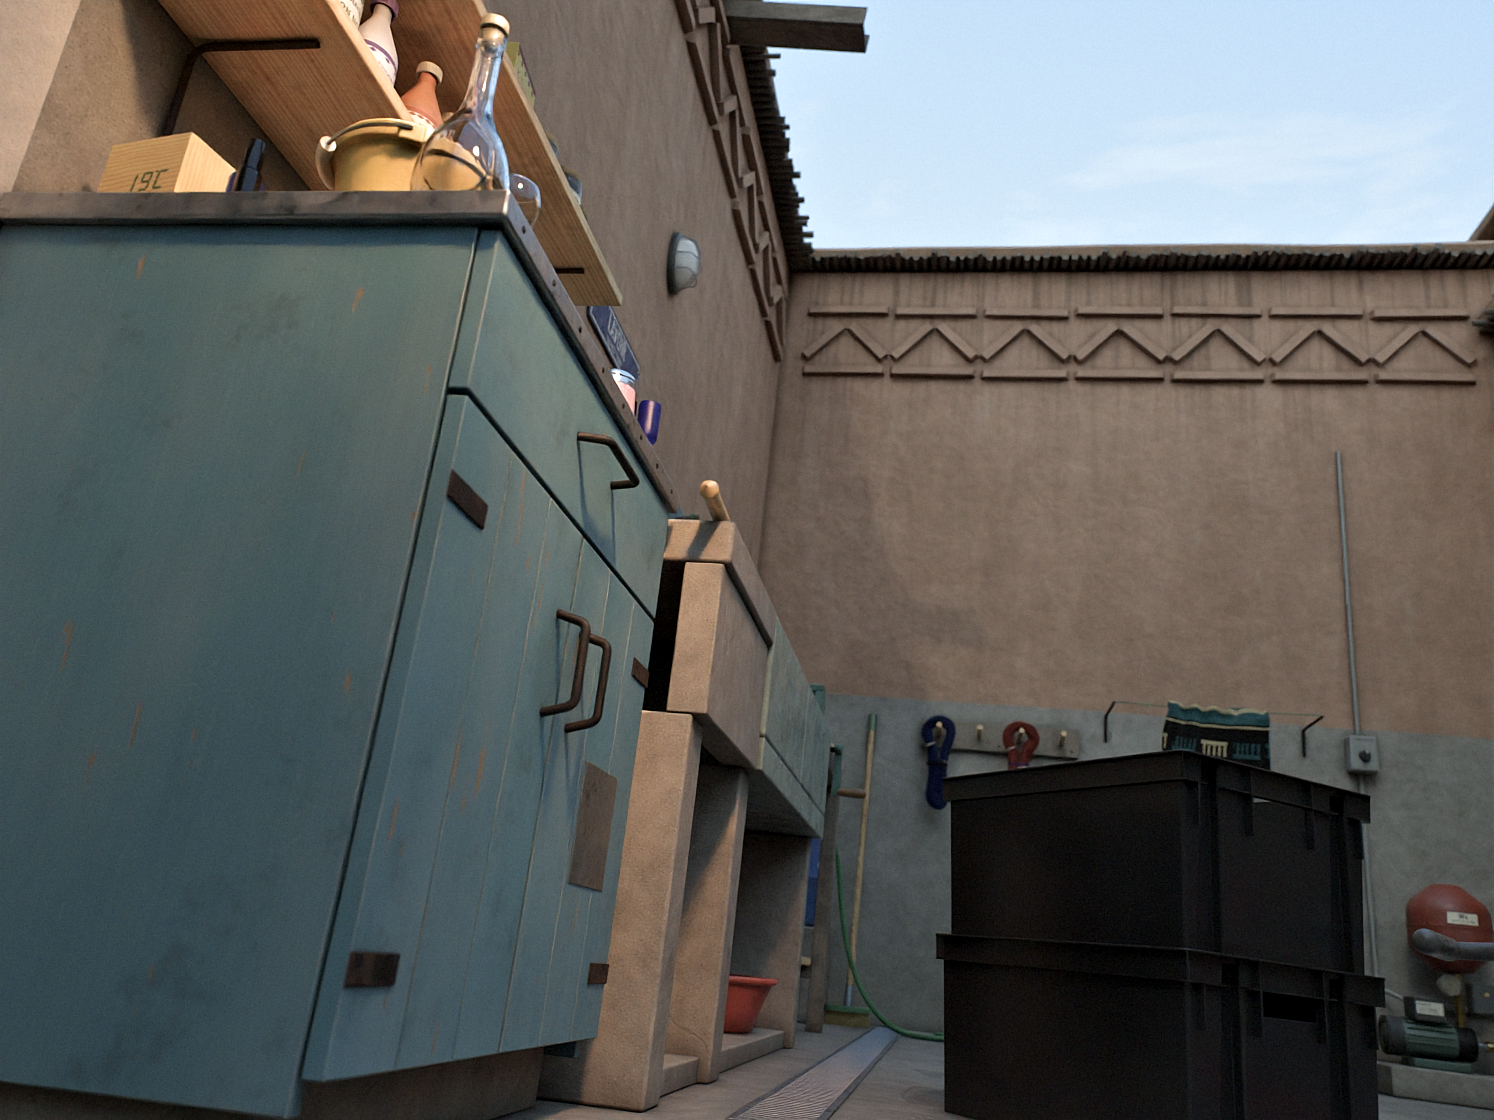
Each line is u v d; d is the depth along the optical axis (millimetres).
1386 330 5339
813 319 5831
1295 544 5069
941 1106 1966
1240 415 5308
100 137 1282
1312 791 1745
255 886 884
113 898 899
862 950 4777
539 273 1140
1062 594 5153
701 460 4180
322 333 1052
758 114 4885
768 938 2994
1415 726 4742
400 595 951
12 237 1149
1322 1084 1627
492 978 1126
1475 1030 4354
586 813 1383
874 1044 3403
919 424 5544
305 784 906
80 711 959
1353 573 4989
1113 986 1648
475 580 1043
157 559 997
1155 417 5370
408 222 1078
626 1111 1490
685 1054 1915
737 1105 1672
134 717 949
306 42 1381
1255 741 4542
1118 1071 1611
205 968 869
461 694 1025
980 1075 1841
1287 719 4826
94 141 1274
